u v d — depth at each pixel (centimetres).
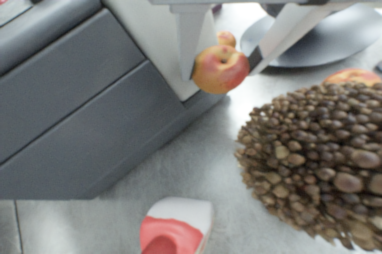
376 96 10.1
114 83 15.6
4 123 12.5
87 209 26.3
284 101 12.9
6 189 16.1
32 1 13.8
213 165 23.7
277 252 17.0
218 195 21.4
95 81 14.3
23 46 10.4
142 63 15.9
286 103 12.7
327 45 24.1
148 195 24.4
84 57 12.7
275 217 18.5
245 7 41.6
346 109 10.3
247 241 18.2
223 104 28.5
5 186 15.9
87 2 10.8
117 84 15.7
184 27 9.9
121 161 23.8
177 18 10.2
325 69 25.9
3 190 16.0
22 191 17.3
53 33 10.9
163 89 19.3
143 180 25.9
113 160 22.4
